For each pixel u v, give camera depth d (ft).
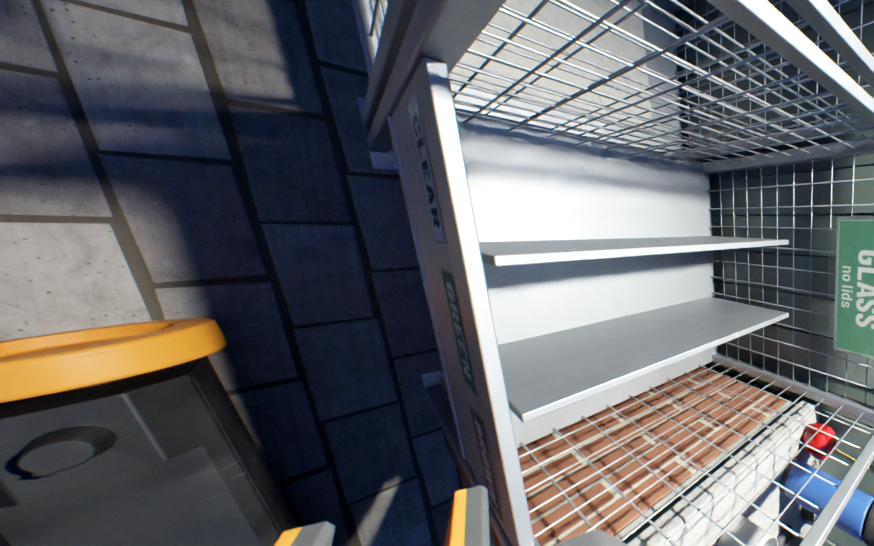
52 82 1.419
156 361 1.397
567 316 2.062
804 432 2.386
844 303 2.207
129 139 1.555
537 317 1.928
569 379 1.403
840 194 2.256
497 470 1.186
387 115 1.396
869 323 2.121
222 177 1.747
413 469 2.450
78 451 1.198
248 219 1.821
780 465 2.181
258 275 1.862
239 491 1.573
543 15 2.084
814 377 2.647
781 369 2.848
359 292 2.162
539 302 1.928
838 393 2.532
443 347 1.543
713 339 1.916
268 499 1.703
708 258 2.989
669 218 2.605
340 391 2.135
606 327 2.107
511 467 1.132
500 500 1.252
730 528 1.736
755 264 2.687
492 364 1.061
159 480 1.407
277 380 1.944
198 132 1.686
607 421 2.376
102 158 1.511
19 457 1.170
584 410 2.207
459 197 0.959
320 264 2.026
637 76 2.625
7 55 1.351
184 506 1.458
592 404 2.248
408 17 0.943
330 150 2.018
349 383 2.162
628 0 0.694
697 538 1.591
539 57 2.088
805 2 0.880
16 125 1.374
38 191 1.417
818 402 2.577
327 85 1.986
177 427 1.419
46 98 1.413
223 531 1.540
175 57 1.622
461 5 0.671
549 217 1.927
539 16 2.067
